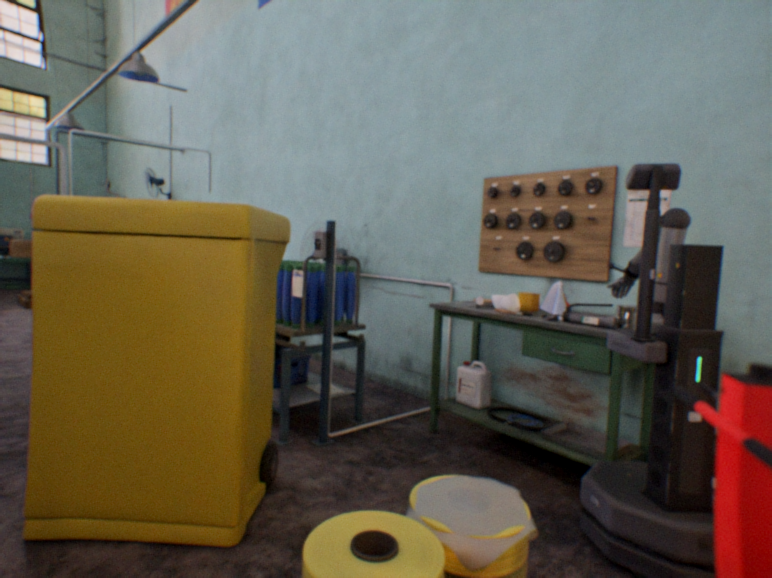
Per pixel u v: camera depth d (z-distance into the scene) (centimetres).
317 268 309.3
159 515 190.3
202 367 186.2
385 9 406.9
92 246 186.5
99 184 1093.9
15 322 630.0
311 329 292.1
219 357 185.6
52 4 1023.7
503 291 324.6
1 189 988.6
